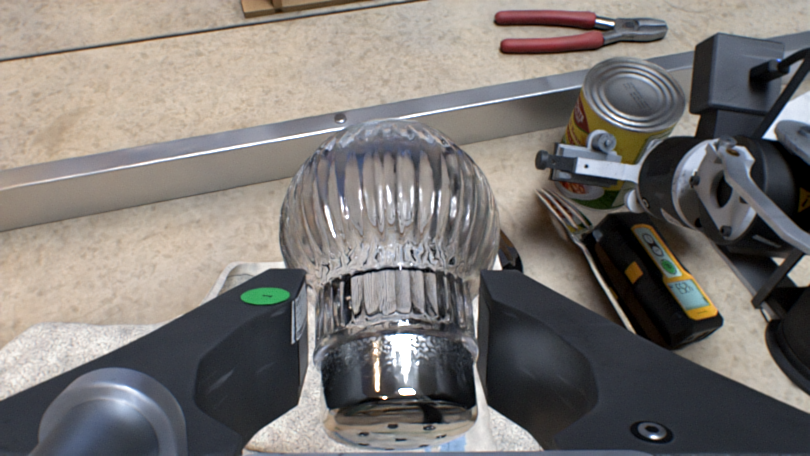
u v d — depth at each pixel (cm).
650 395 10.1
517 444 44.9
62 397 7.7
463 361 14.5
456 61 64.9
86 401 7.7
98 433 7.1
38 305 49.2
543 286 14.8
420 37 66.5
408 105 54.8
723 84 36.6
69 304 49.3
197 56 63.6
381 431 14.1
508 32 67.5
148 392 7.8
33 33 64.2
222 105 60.4
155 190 53.1
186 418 9.2
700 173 35.7
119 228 53.0
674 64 58.8
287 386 14.2
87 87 60.8
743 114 37.1
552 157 43.2
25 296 49.5
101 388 7.6
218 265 51.7
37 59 62.4
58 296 49.6
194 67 62.8
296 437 42.1
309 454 6.5
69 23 65.2
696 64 38.4
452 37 66.7
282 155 53.7
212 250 52.3
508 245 52.4
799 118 62.9
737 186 29.1
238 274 48.6
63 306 49.2
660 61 59.0
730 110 36.9
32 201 50.4
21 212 51.0
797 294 32.5
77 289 50.0
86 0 67.1
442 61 64.8
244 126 59.2
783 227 26.9
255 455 6.5
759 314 51.6
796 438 8.9
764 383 48.6
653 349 11.6
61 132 57.9
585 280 52.5
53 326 44.6
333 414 13.9
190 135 58.4
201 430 9.0
